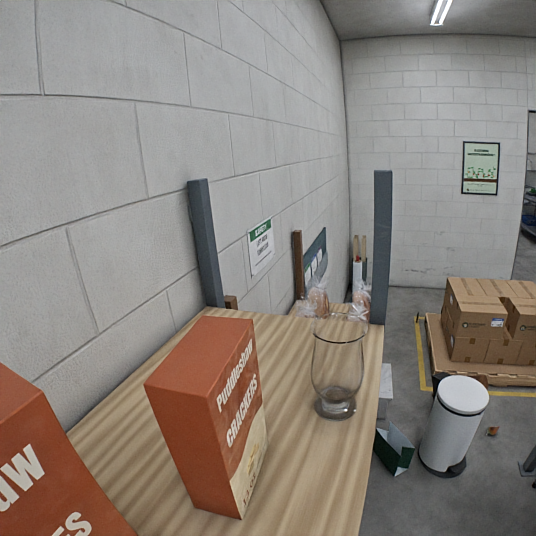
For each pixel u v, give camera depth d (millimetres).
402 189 3664
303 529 272
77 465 144
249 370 312
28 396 124
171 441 257
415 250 3862
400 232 3863
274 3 1205
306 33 1763
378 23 2681
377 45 3130
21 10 297
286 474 345
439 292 3801
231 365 265
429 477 1541
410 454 1587
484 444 1649
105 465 362
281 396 484
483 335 2175
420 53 2979
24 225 370
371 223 3974
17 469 111
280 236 1404
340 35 3085
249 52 999
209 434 236
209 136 808
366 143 3635
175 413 237
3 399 121
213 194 850
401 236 3875
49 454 129
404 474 1604
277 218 1355
